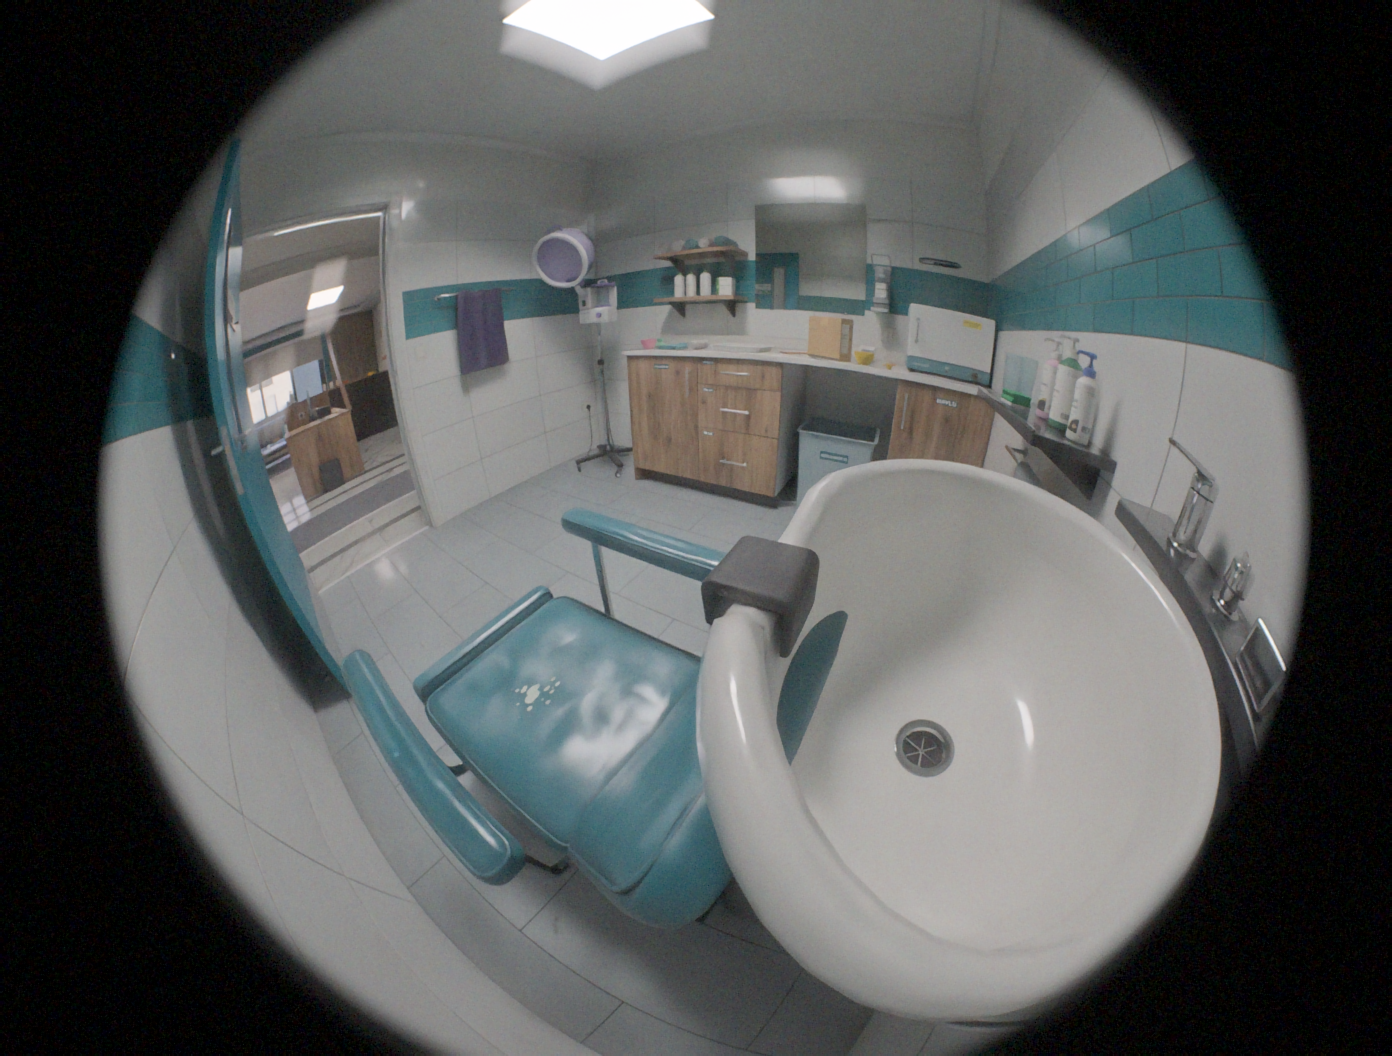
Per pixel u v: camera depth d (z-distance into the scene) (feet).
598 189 7.528
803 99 4.007
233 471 1.526
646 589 5.325
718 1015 0.851
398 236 4.070
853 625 1.251
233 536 2.218
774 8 1.542
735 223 6.634
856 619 1.261
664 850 0.548
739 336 7.818
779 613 0.886
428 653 3.915
